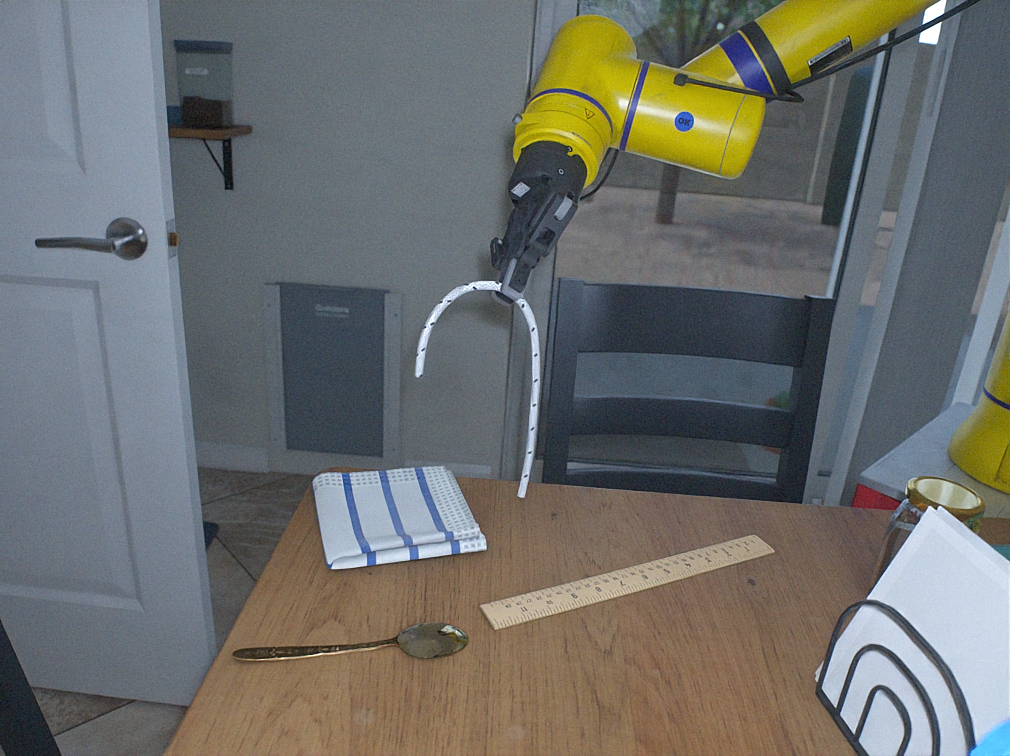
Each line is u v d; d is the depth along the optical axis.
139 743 1.370
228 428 2.277
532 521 0.785
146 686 1.434
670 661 0.606
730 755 0.522
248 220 2.039
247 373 2.207
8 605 1.380
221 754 0.495
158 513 1.282
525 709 0.551
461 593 0.670
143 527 1.295
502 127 1.916
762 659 0.614
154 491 1.266
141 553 1.316
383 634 0.615
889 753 0.506
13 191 1.088
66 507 1.293
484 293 2.080
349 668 0.577
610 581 0.694
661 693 0.574
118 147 1.057
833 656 0.580
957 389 2.071
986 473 1.031
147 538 1.303
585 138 0.775
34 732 0.733
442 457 2.274
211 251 2.076
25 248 1.119
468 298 2.088
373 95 1.904
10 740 0.722
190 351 2.190
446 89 1.889
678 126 0.803
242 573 1.858
